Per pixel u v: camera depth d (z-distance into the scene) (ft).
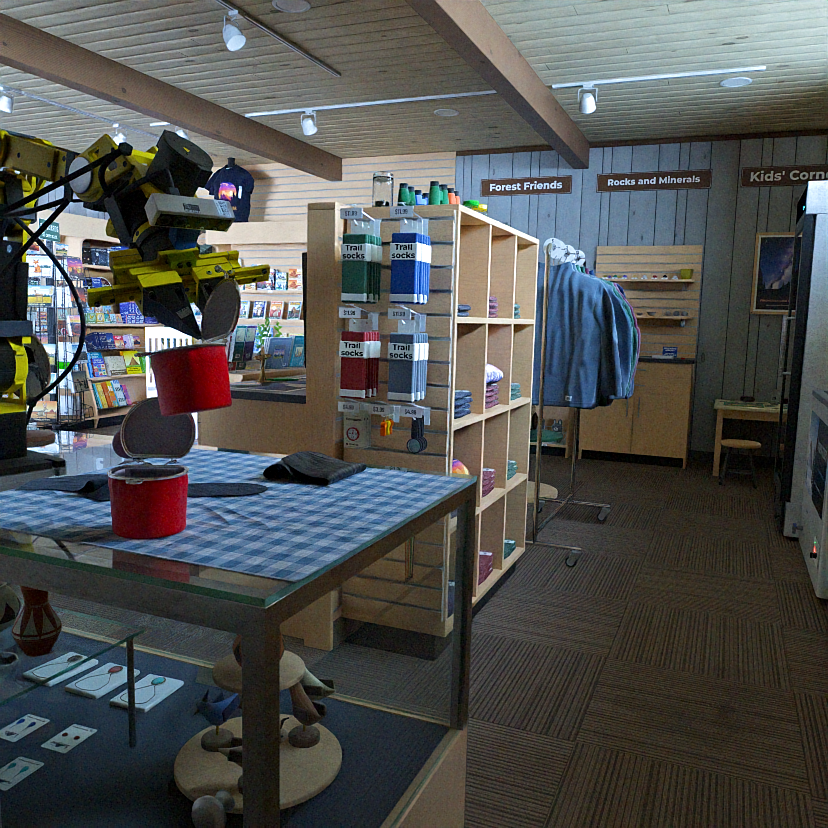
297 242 23.355
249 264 25.576
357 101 18.180
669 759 6.736
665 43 13.867
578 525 14.498
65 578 2.265
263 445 9.008
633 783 6.370
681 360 20.074
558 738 7.043
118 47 14.785
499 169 22.870
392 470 3.687
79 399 12.824
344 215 7.676
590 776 6.458
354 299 7.821
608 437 21.089
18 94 18.158
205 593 2.062
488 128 20.436
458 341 9.238
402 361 7.691
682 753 6.835
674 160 20.943
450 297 7.926
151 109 16.673
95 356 25.572
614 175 21.563
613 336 11.536
